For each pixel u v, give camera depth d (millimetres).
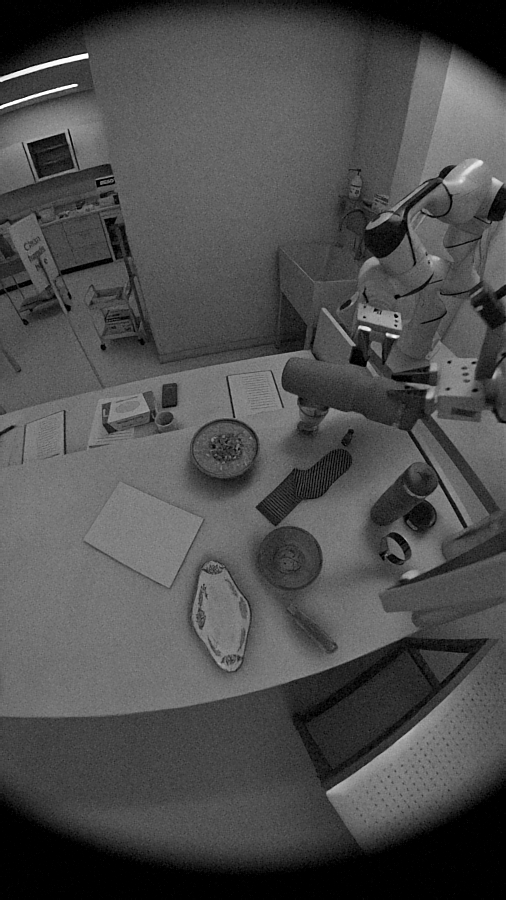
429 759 503
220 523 713
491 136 771
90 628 559
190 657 532
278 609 590
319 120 1300
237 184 1573
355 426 878
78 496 757
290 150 1441
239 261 2033
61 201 3570
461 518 693
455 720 557
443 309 895
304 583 577
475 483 765
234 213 1730
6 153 2583
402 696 1134
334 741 1037
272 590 615
